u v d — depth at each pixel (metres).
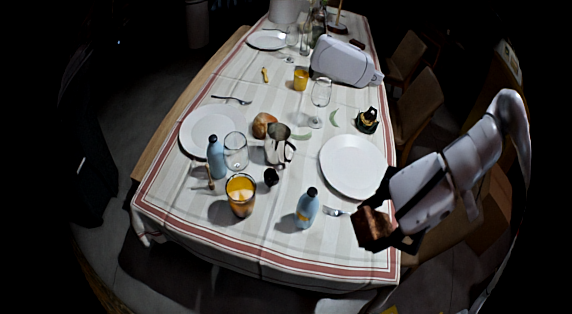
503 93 0.210
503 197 1.104
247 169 0.778
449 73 3.601
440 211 0.265
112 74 2.003
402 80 1.951
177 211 0.638
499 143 0.206
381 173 0.815
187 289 1.084
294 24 1.638
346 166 0.825
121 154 1.590
